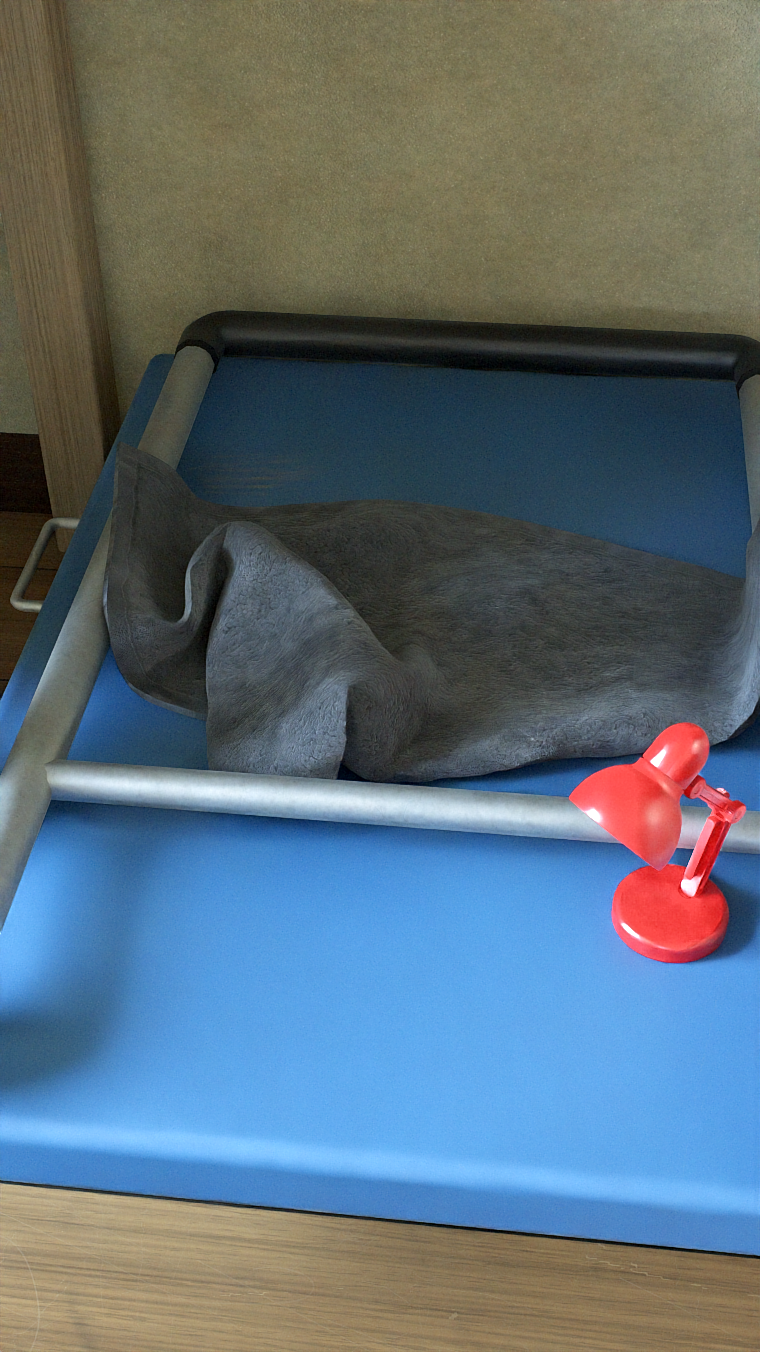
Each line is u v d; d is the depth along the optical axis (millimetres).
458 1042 573
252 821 656
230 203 908
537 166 874
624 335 876
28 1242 669
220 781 627
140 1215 678
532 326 885
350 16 834
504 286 922
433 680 699
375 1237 669
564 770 676
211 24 845
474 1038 574
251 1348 634
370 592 760
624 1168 535
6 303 966
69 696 664
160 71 864
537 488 832
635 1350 632
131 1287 654
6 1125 551
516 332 881
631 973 595
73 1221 676
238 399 901
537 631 730
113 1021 581
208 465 851
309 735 645
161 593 736
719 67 830
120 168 903
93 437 970
